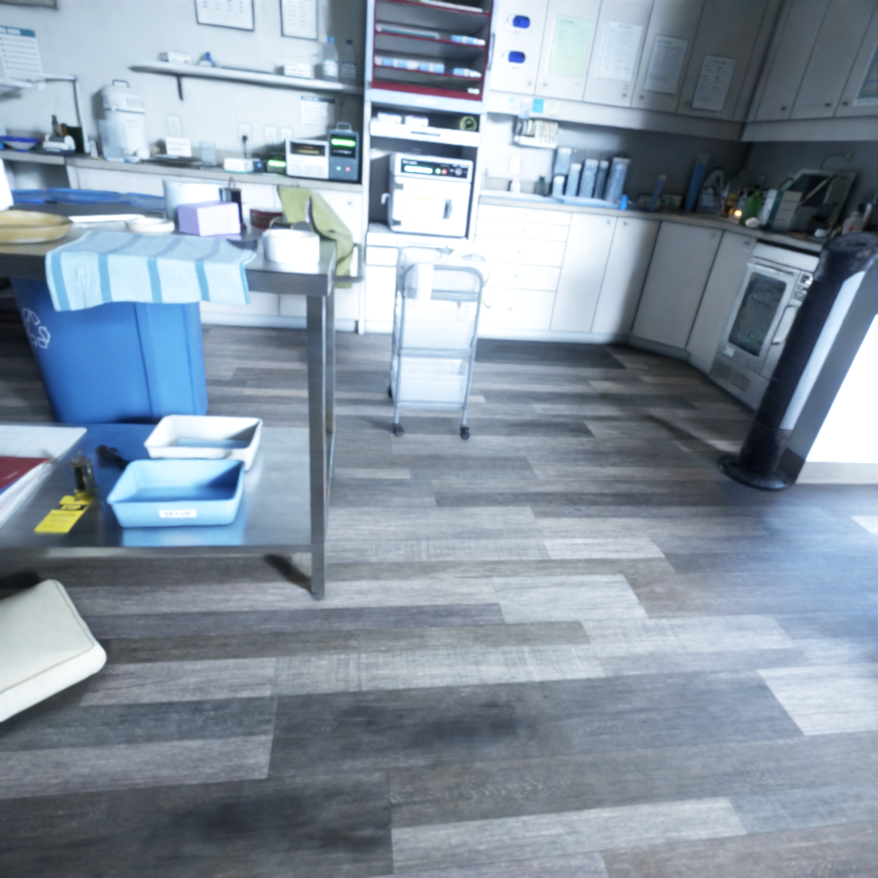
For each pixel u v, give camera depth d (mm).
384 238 3232
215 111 3365
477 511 1907
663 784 1115
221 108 3362
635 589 1628
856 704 1335
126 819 969
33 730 1092
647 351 3811
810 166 3373
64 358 1869
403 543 1715
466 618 1463
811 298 1980
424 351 2198
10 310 3290
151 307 1890
